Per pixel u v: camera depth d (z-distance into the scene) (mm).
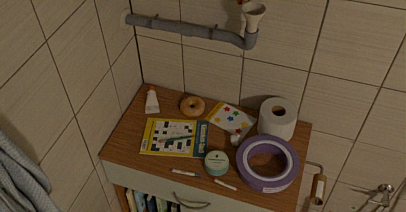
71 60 966
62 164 1041
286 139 1232
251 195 1121
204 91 1367
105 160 1226
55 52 897
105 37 1099
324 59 1103
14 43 765
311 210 1688
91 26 1016
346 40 1036
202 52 1238
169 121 1304
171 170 1172
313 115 1275
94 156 1209
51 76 904
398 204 1460
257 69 1213
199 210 1275
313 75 1157
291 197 1116
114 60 1184
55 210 804
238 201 1142
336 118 1251
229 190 1132
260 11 990
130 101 1374
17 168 700
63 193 1083
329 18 1006
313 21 1029
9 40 751
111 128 1278
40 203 781
